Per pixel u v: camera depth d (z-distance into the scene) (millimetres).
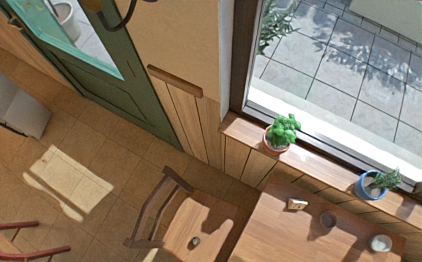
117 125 2020
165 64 815
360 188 851
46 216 1744
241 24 600
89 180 1854
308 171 960
